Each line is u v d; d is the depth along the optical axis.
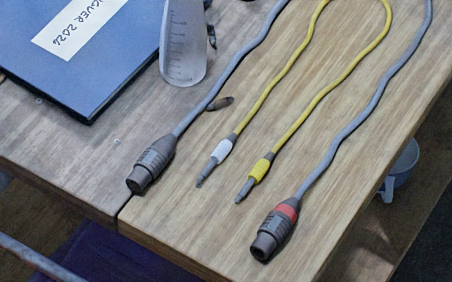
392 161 1.401
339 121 1.421
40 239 1.930
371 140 1.405
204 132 1.407
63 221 1.951
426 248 2.225
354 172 1.378
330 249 1.317
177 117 1.419
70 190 1.355
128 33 1.471
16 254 1.466
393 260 1.921
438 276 2.190
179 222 1.333
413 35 1.503
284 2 1.523
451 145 2.058
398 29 1.509
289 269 1.301
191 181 1.366
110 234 1.929
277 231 1.301
